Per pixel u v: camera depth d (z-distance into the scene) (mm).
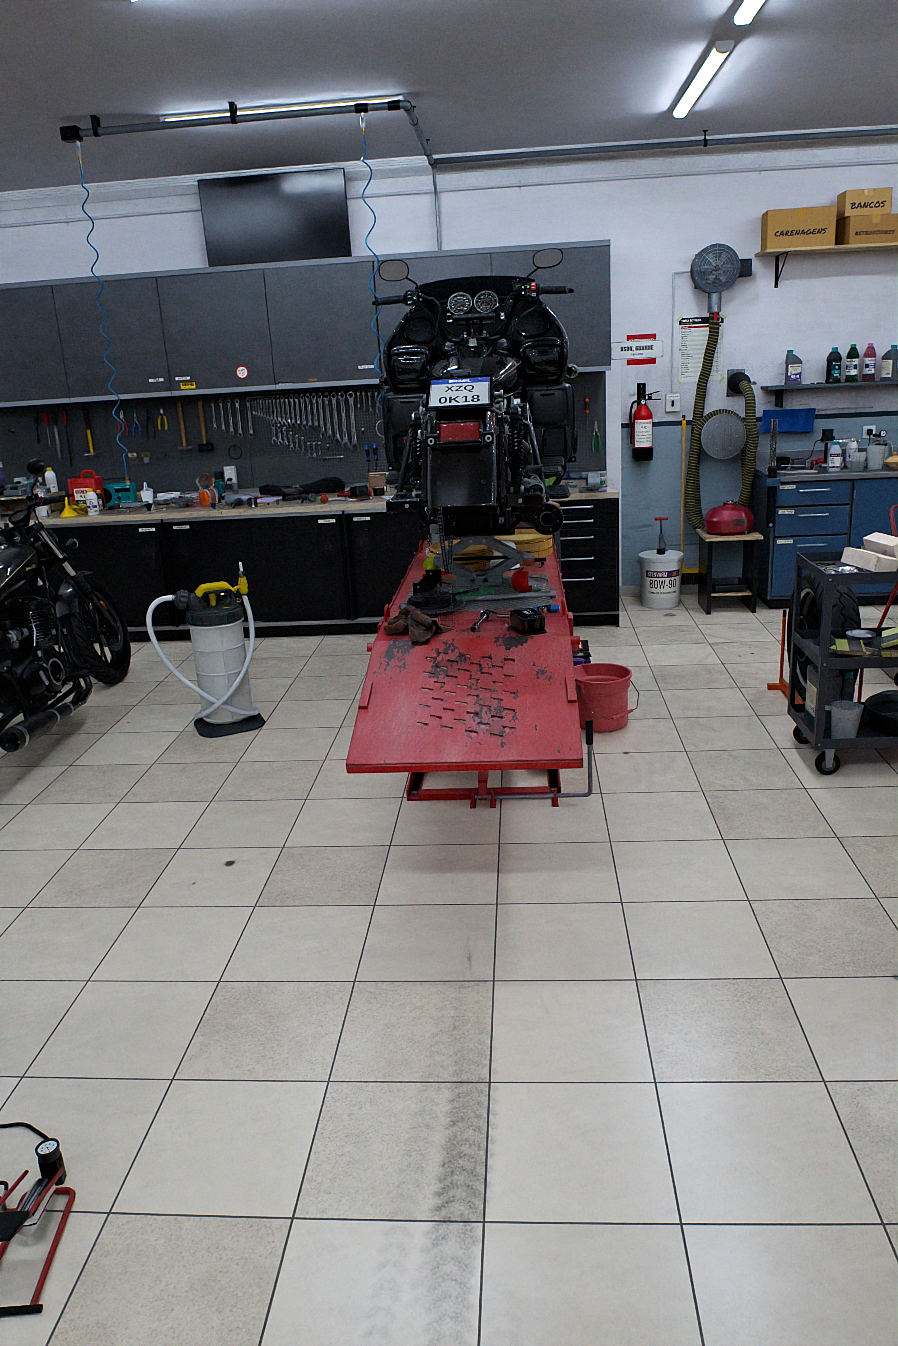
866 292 6221
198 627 4586
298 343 6191
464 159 5895
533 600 3815
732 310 6315
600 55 4194
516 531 4895
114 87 4224
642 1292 1788
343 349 6184
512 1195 2021
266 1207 2024
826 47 4219
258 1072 2426
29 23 3391
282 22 3566
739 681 5049
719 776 3950
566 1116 2227
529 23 3737
